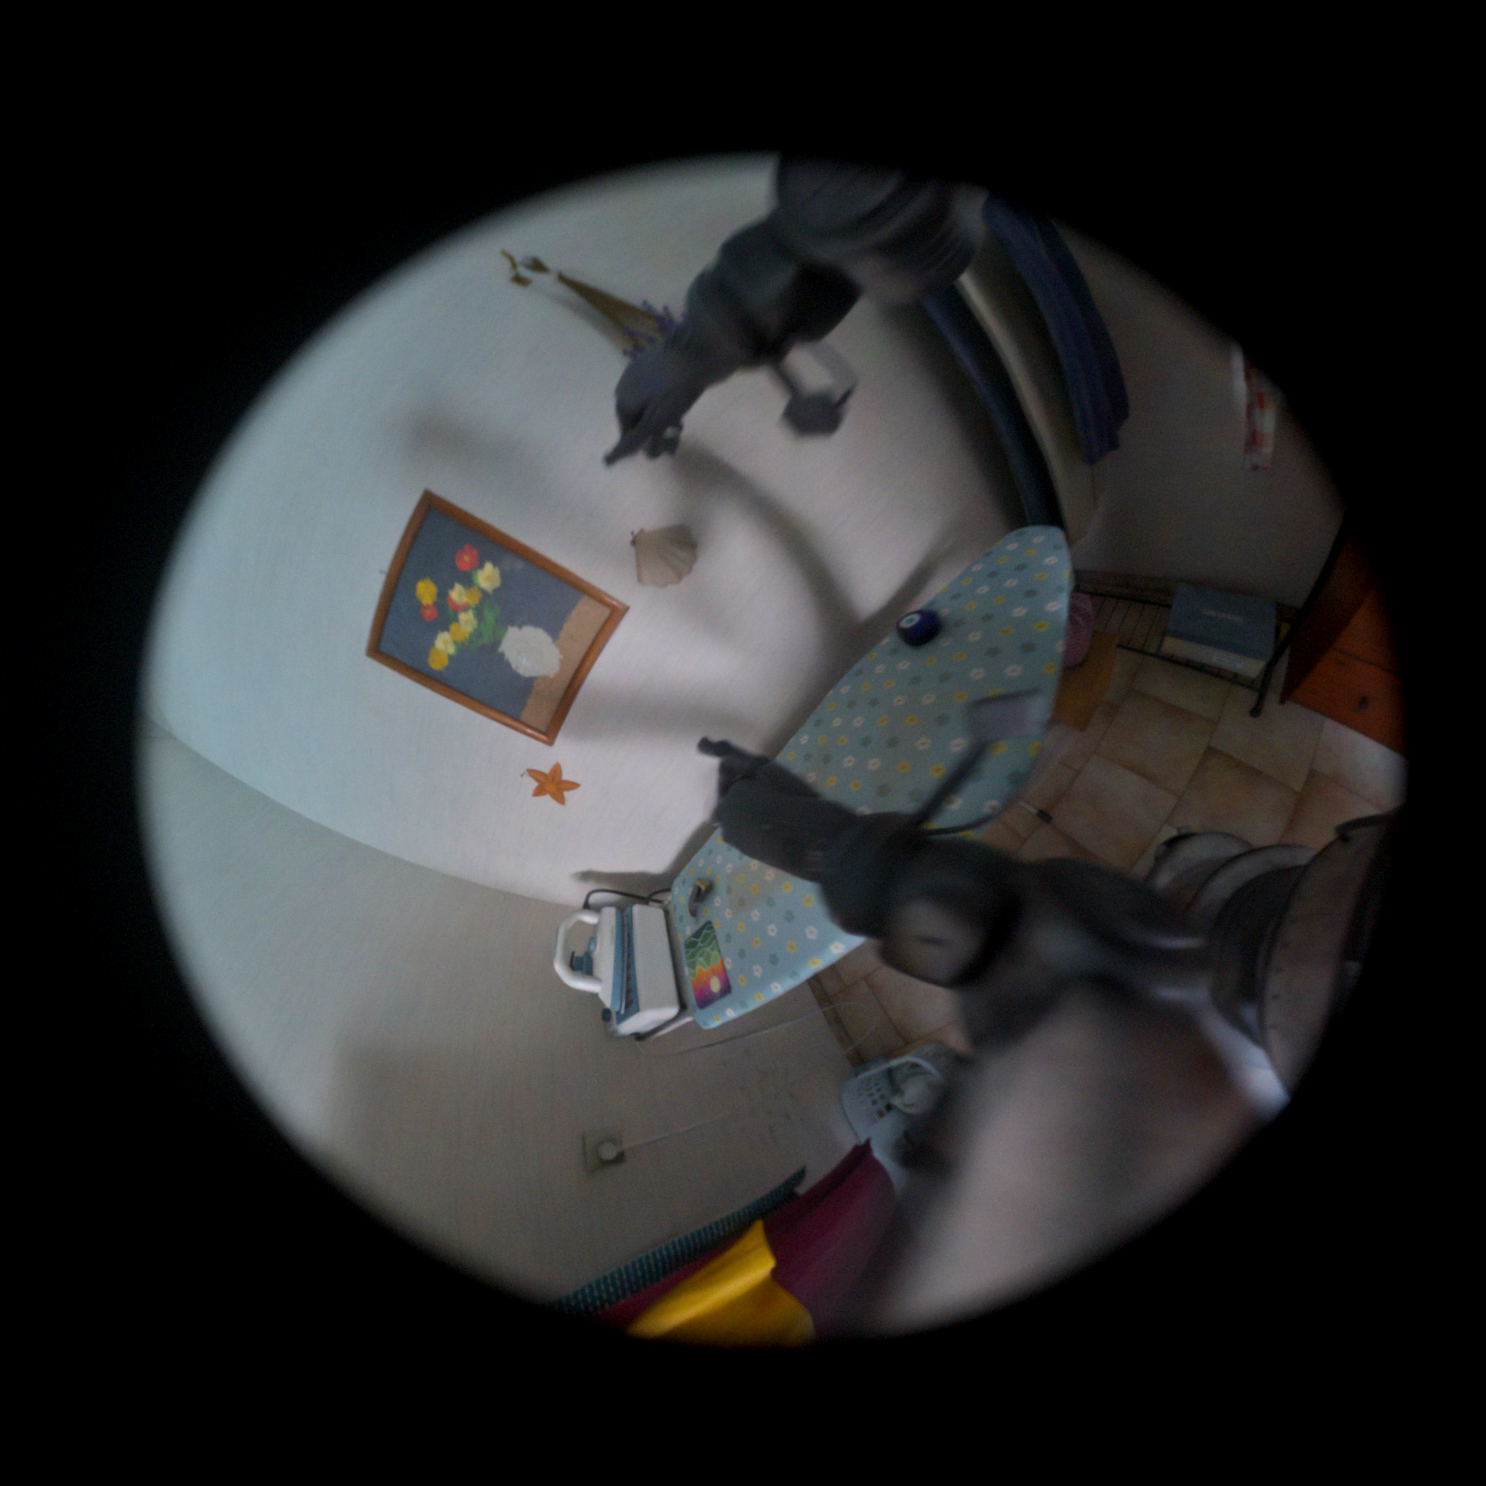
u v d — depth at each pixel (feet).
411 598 0.803
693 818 2.365
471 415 0.469
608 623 1.350
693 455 1.050
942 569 1.968
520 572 1.039
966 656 1.129
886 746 1.287
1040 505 1.426
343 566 0.497
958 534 1.828
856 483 1.394
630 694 1.660
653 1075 1.361
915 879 0.261
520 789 1.641
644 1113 1.037
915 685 1.301
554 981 1.624
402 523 0.597
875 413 1.114
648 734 1.841
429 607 0.881
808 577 1.672
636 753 1.875
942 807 0.347
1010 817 2.698
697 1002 1.330
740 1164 0.876
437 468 0.546
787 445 1.149
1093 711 2.188
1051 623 0.839
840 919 0.316
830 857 0.361
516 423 0.608
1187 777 1.284
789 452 1.179
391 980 0.721
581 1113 0.833
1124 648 1.990
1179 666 1.494
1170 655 1.590
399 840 1.318
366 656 0.789
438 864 1.569
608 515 1.090
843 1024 2.768
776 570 1.582
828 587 1.754
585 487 0.960
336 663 0.682
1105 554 2.021
